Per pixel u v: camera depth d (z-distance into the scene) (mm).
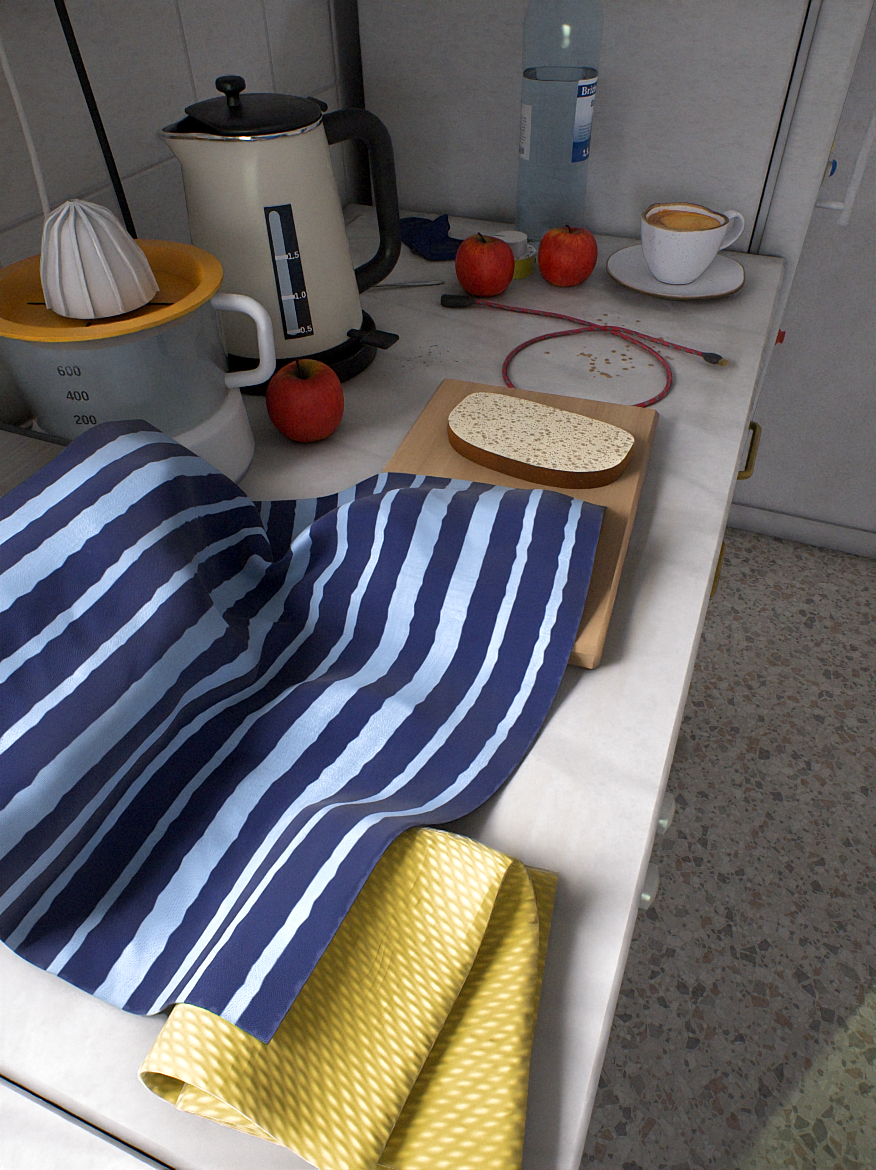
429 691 475
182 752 444
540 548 505
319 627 516
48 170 668
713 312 866
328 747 444
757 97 893
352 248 1016
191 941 365
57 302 528
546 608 490
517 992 334
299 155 640
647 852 403
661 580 549
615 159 989
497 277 869
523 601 492
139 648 399
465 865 355
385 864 356
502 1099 306
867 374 1636
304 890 341
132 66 722
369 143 721
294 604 523
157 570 426
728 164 947
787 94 903
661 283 906
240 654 451
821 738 1512
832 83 860
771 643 1694
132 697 386
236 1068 288
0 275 559
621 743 449
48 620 395
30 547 412
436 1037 316
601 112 961
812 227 1500
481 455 612
